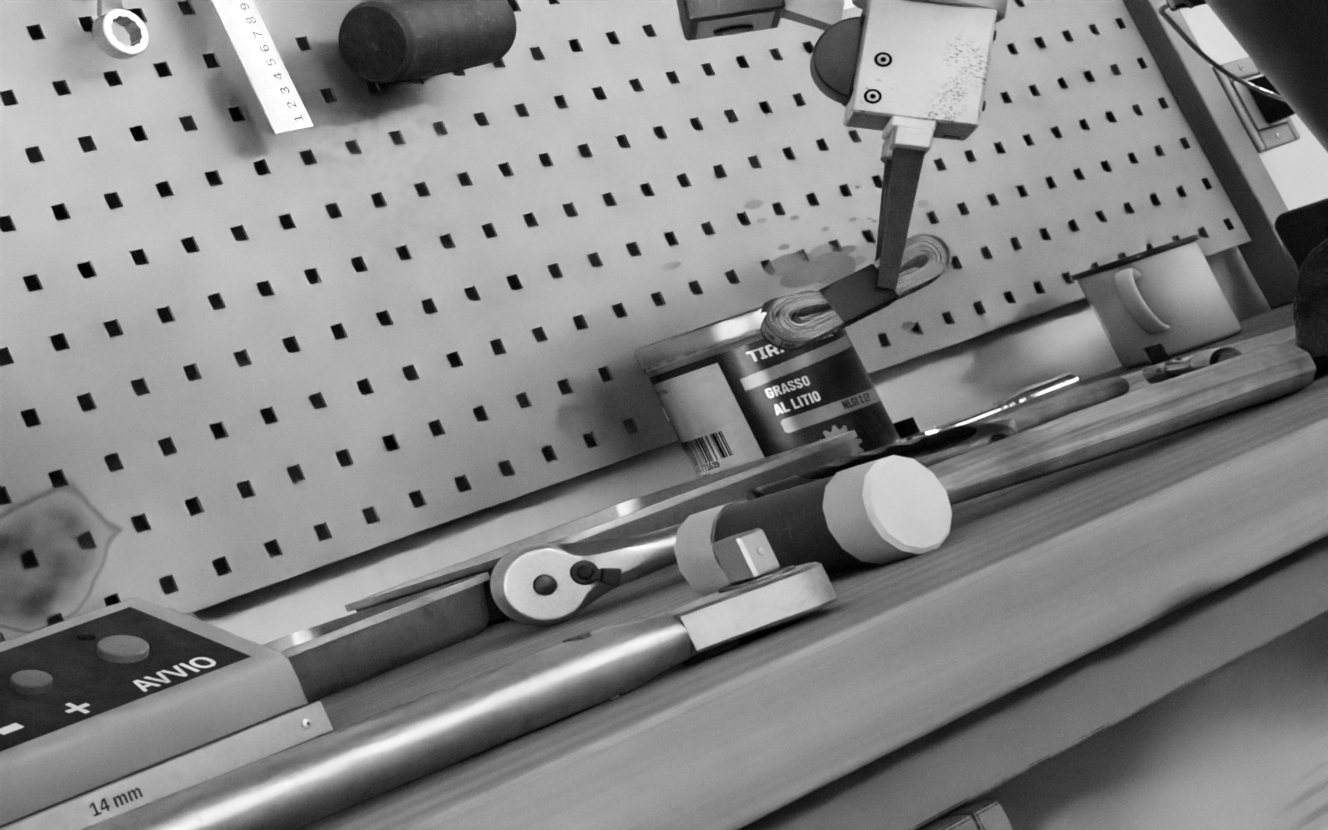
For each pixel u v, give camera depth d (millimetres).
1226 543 1089
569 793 850
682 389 1897
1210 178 2503
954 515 1300
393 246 1898
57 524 1652
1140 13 2535
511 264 1956
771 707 913
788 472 1730
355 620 1678
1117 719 1085
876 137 2251
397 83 1963
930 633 971
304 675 1507
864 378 1905
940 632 975
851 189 2206
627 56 2116
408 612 1570
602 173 2048
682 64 2150
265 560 1730
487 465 1867
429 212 1930
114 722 1247
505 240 1962
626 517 1628
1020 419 1766
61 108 1780
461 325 1905
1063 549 1031
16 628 1608
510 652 1379
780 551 1177
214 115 1852
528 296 1953
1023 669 992
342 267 1864
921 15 1572
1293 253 2306
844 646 944
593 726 911
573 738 896
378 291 1874
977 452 1245
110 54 1793
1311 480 1138
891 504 1146
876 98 1565
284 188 1862
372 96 1944
